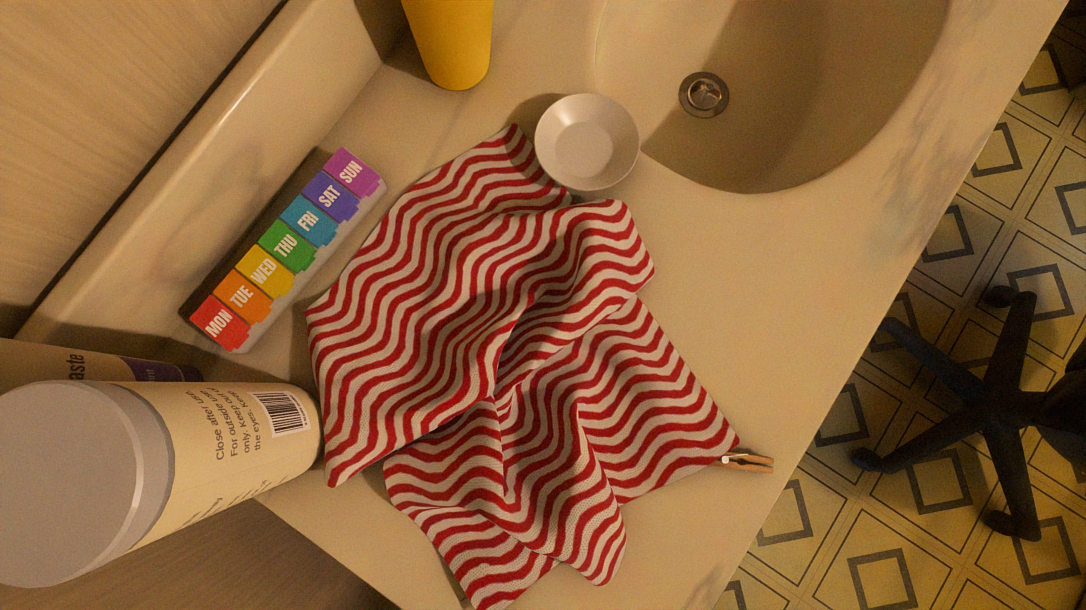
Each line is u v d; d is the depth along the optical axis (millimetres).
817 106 508
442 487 313
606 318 340
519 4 395
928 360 1084
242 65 291
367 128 382
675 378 346
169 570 341
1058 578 1098
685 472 333
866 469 1108
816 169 431
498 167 375
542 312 354
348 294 362
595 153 371
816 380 352
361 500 343
